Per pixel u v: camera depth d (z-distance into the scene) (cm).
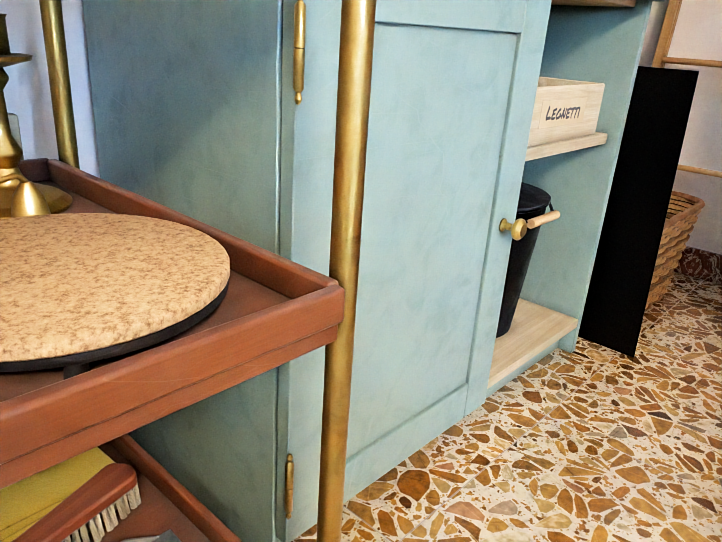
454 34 61.4
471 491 84.1
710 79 156.0
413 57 57.8
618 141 107.2
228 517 72.9
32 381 27.4
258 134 51.9
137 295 30.0
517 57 70.7
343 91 31.4
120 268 33.0
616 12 102.3
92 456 61.8
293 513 64.8
